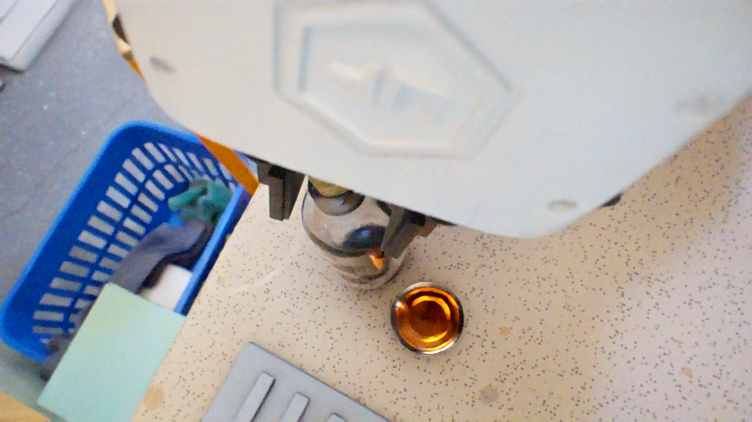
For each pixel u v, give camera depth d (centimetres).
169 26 8.1
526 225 11.0
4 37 155.9
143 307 71.0
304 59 7.9
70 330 125.6
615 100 6.9
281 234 27.0
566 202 10.0
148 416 24.4
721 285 23.0
